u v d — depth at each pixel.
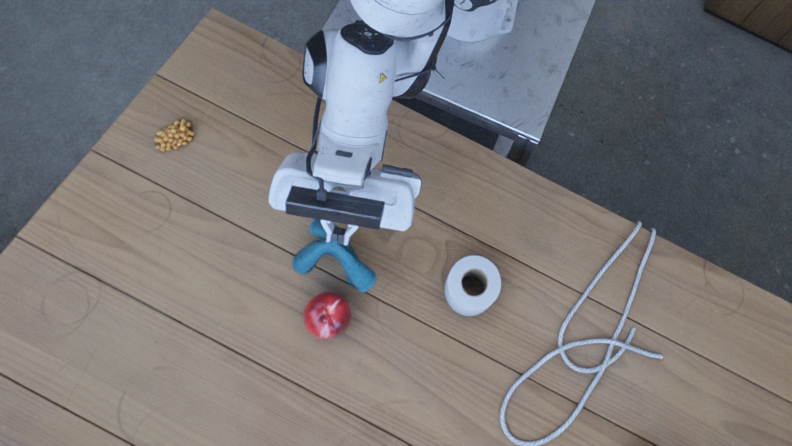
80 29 2.057
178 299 1.066
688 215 2.153
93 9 2.092
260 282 1.098
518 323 1.142
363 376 1.066
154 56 2.062
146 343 1.032
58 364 1.001
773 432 1.142
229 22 1.285
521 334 1.136
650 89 2.330
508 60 1.316
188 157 1.163
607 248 1.227
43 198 1.835
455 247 1.178
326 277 1.119
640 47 2.398
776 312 1.232
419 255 1.161
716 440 1.120
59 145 1.902
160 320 1.049
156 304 1.057
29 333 1.011
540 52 1.337
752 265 2.119
